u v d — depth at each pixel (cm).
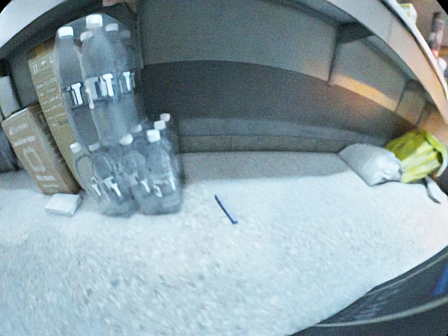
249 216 49.1
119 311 21.9
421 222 38.3
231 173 67.4
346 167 78.3
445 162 45.7
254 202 54.2
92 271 27.8
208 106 66.2
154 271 32.2
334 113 73.6
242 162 75.0
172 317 23.7
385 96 64.4
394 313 6.9
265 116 72.6
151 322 21.8
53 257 26.1
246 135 78.4
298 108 70.8
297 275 32.5
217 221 47.0
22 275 16.1
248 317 24.7
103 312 20.4
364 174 67.2
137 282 29.0
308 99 67.6
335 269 32.1
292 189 60.4
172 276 31.9
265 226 45.9
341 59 52.0
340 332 11.4
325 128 80.2
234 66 55.4
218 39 47.0
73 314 16.8
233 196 56.3
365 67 53.0
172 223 45.2
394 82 56.3
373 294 18.9
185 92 60.4
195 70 54.7
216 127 73.7
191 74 55.5
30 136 26.8
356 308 17.5
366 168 66.8
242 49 50.6
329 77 58.8
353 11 16.4
